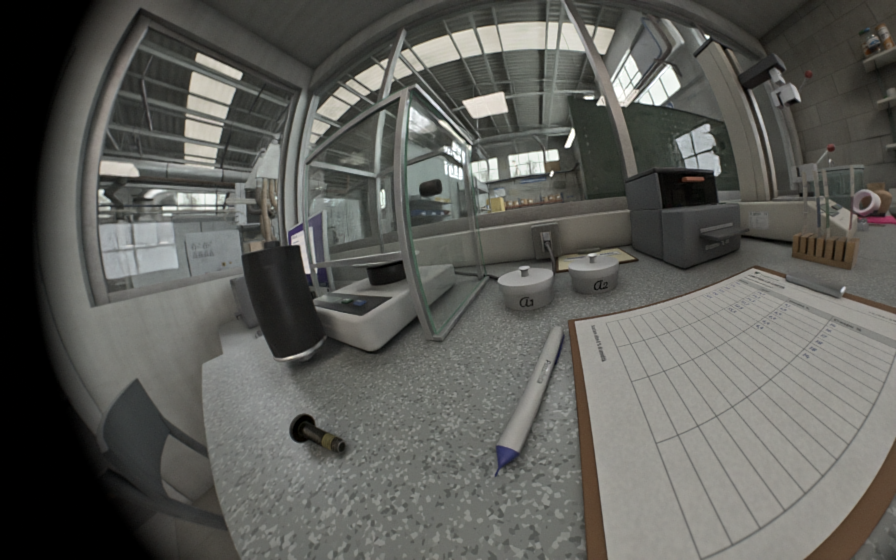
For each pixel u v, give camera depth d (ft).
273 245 0.236
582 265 0.928
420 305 0.559
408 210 0.537
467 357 0.487
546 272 0.904
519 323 0.688
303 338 0.252
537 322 0.681
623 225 1.744
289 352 0.189
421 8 1.573
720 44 0.695
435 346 0.537
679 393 0.213
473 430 0.227
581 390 0.317
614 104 1.970
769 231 0.722
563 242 1.768
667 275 0.850
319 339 0.321
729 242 0.809
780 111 1.691
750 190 1.037
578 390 0.319
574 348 0.479
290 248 0.282
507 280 0.857
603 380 0.328
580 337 0.522
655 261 1.118
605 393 0.288
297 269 0.303
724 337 0.287
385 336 0.476
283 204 1.842
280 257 0.235
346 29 1.285
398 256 0.545
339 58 1.647
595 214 1.797
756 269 0.498
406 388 0.316
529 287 0.772
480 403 0.307
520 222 2.142
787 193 1.925
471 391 0.345
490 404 0.305
